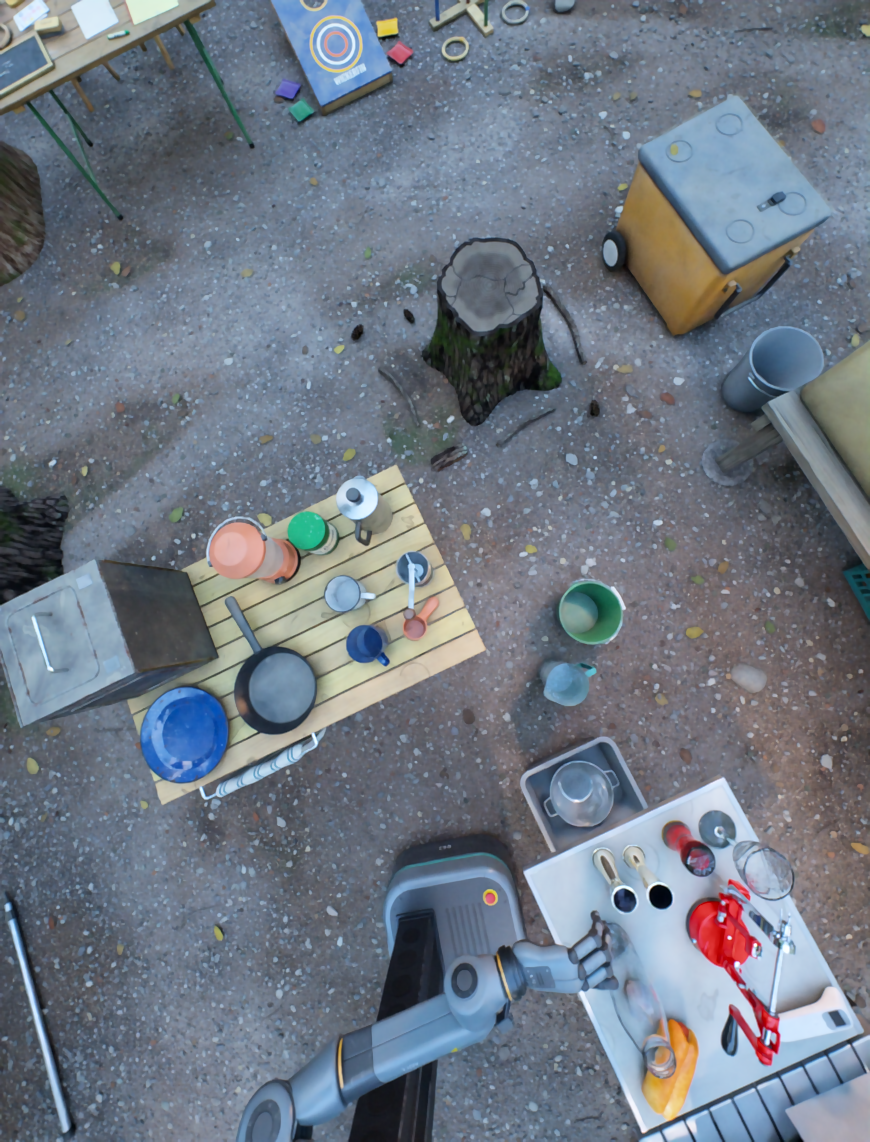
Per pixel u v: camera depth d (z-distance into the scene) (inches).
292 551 41.50
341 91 81.86
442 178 80.08
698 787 34.39
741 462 63.40
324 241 80.41
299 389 76.72
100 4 65.36
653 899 29.76
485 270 57.39
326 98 81.90
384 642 38.95
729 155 57.17
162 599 38.05
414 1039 25.91
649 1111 31.52
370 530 40.51
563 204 77.25
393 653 40.67
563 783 63.28
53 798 70.28
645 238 65.62
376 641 40.87
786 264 59.57
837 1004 30.08
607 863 32.43
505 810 64.29
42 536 73.67
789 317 70.99
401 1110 32.70
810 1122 29.38
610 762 62.90
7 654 32.40
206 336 79.75
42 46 64.77
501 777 64.98
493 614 68.22
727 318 71.87
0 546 67.16
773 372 67.79
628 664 65.67
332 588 40.36
